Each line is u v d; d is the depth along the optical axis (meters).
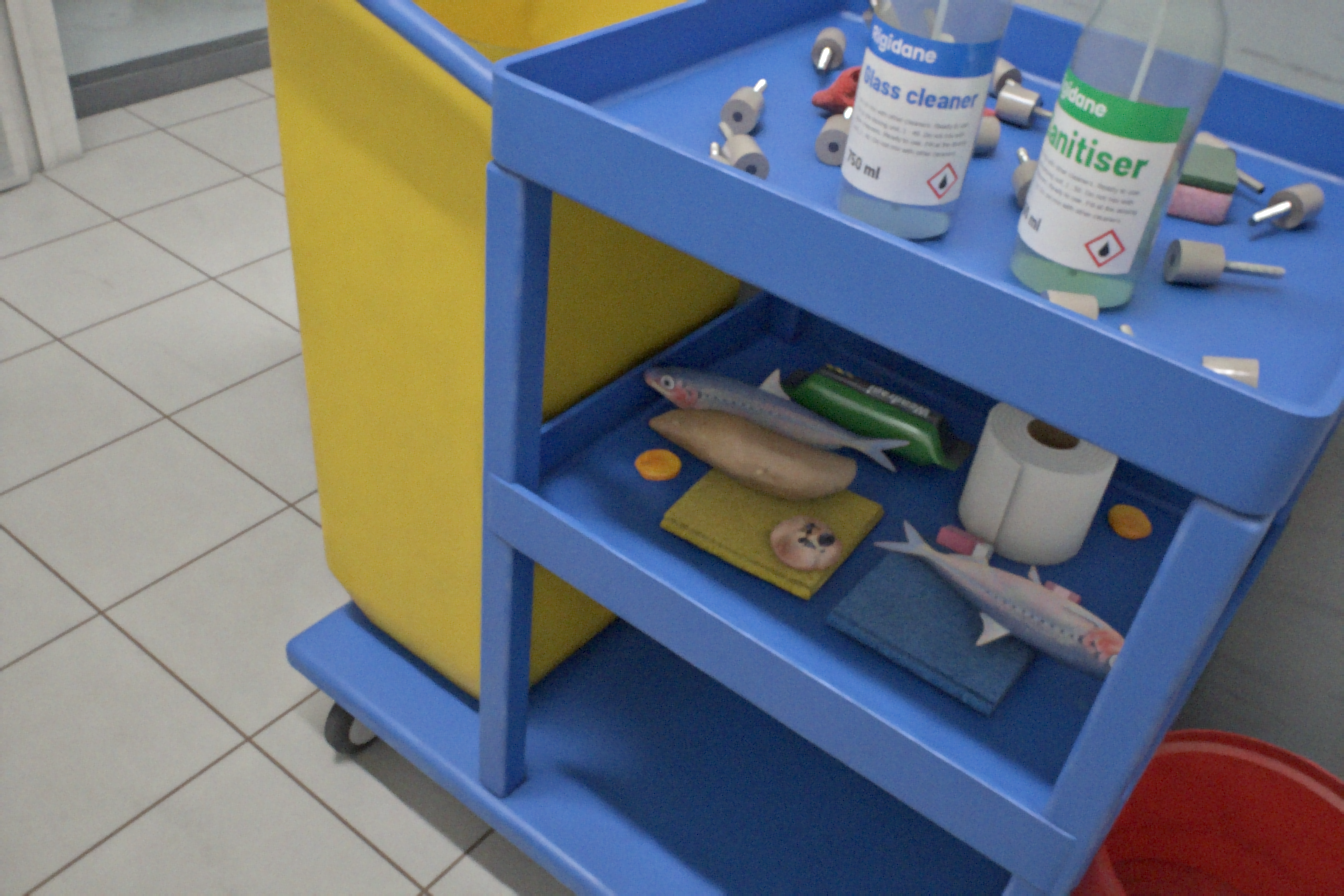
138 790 1.374
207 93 2.863
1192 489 0.606
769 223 0.694
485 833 1.377
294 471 1.832
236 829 1.348
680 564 0.996
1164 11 0.645
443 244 0.958
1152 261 0.781
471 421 1.042
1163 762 1.069
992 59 0.703
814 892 1.179
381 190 0.977
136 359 2.012
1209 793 1.094
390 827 1.370
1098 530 1.088
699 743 1.307
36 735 1.417
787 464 1.017
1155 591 0.647
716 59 0.980
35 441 1.824
